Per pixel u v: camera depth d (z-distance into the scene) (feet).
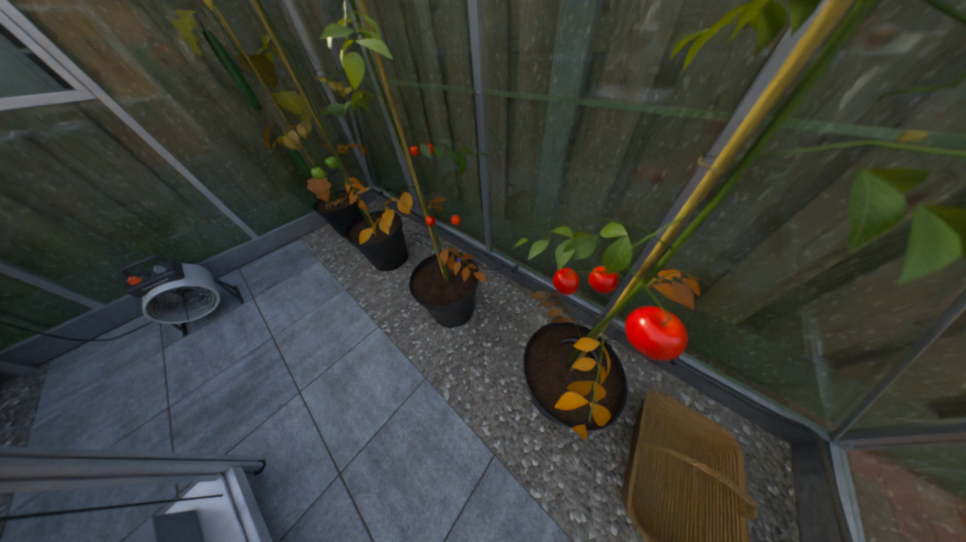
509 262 3.839
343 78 3.804
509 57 2.505
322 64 4.657
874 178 0.495
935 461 2.072
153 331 3.625
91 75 3.019
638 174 2.263
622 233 0.961
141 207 3.787
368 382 2.943
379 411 2.708
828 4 0.462
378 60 1.420
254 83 4.123
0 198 2.911
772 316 2.313
